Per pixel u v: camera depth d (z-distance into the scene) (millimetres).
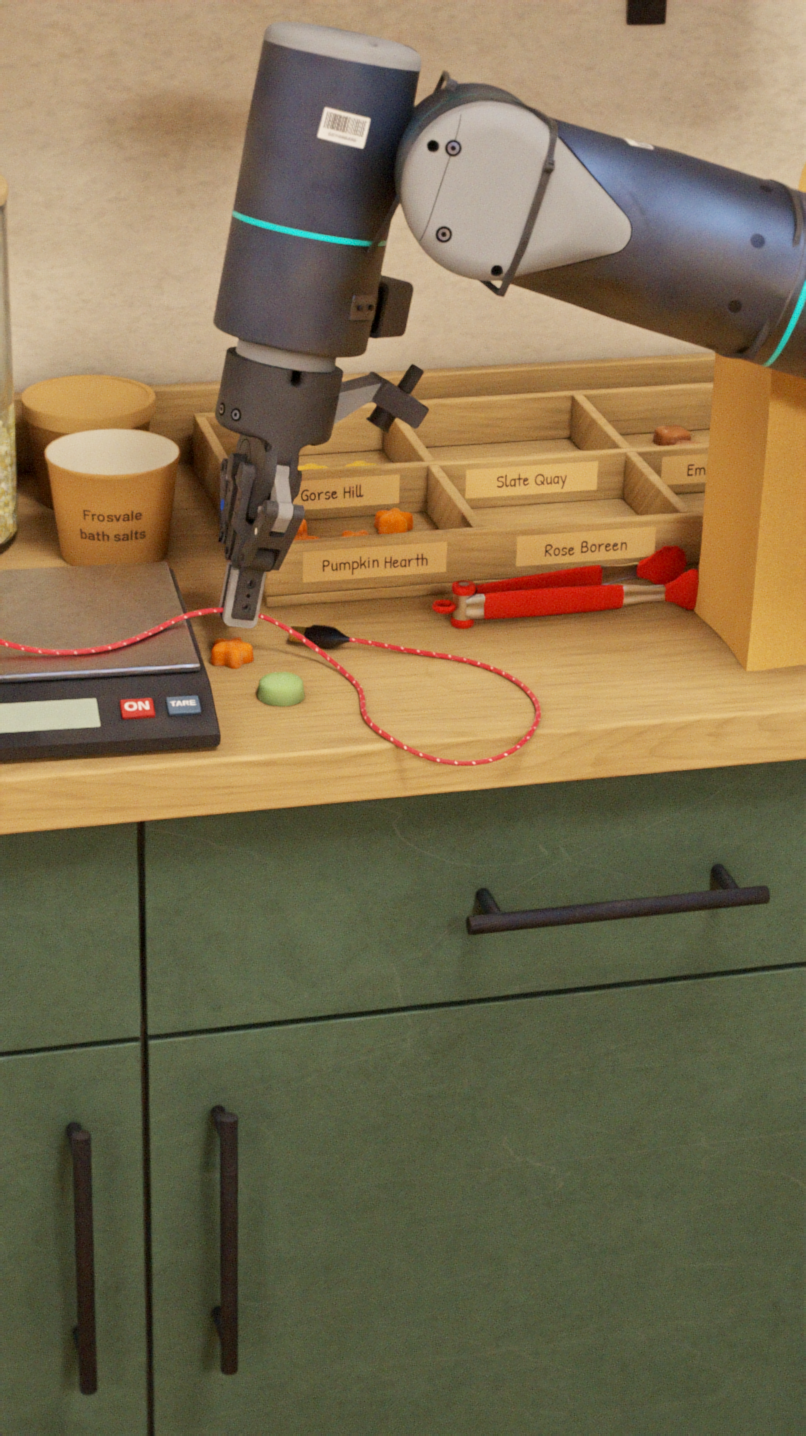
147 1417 1958
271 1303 1920
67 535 1966
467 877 1815
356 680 1811
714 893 1820
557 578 1929
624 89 2144
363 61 1691
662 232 1619
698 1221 1983
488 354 2209
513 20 2100
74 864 1739
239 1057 1829
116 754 1714
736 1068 1934
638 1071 1914
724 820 1845
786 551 1821
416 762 1746
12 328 2104
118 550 1958
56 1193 1839
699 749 1794
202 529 2045
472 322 2194
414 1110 1882
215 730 1718
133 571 1888
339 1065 1851
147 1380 1944
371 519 2050
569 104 2138
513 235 1605
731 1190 1979
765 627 1839
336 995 1828
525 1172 1927
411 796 1779
